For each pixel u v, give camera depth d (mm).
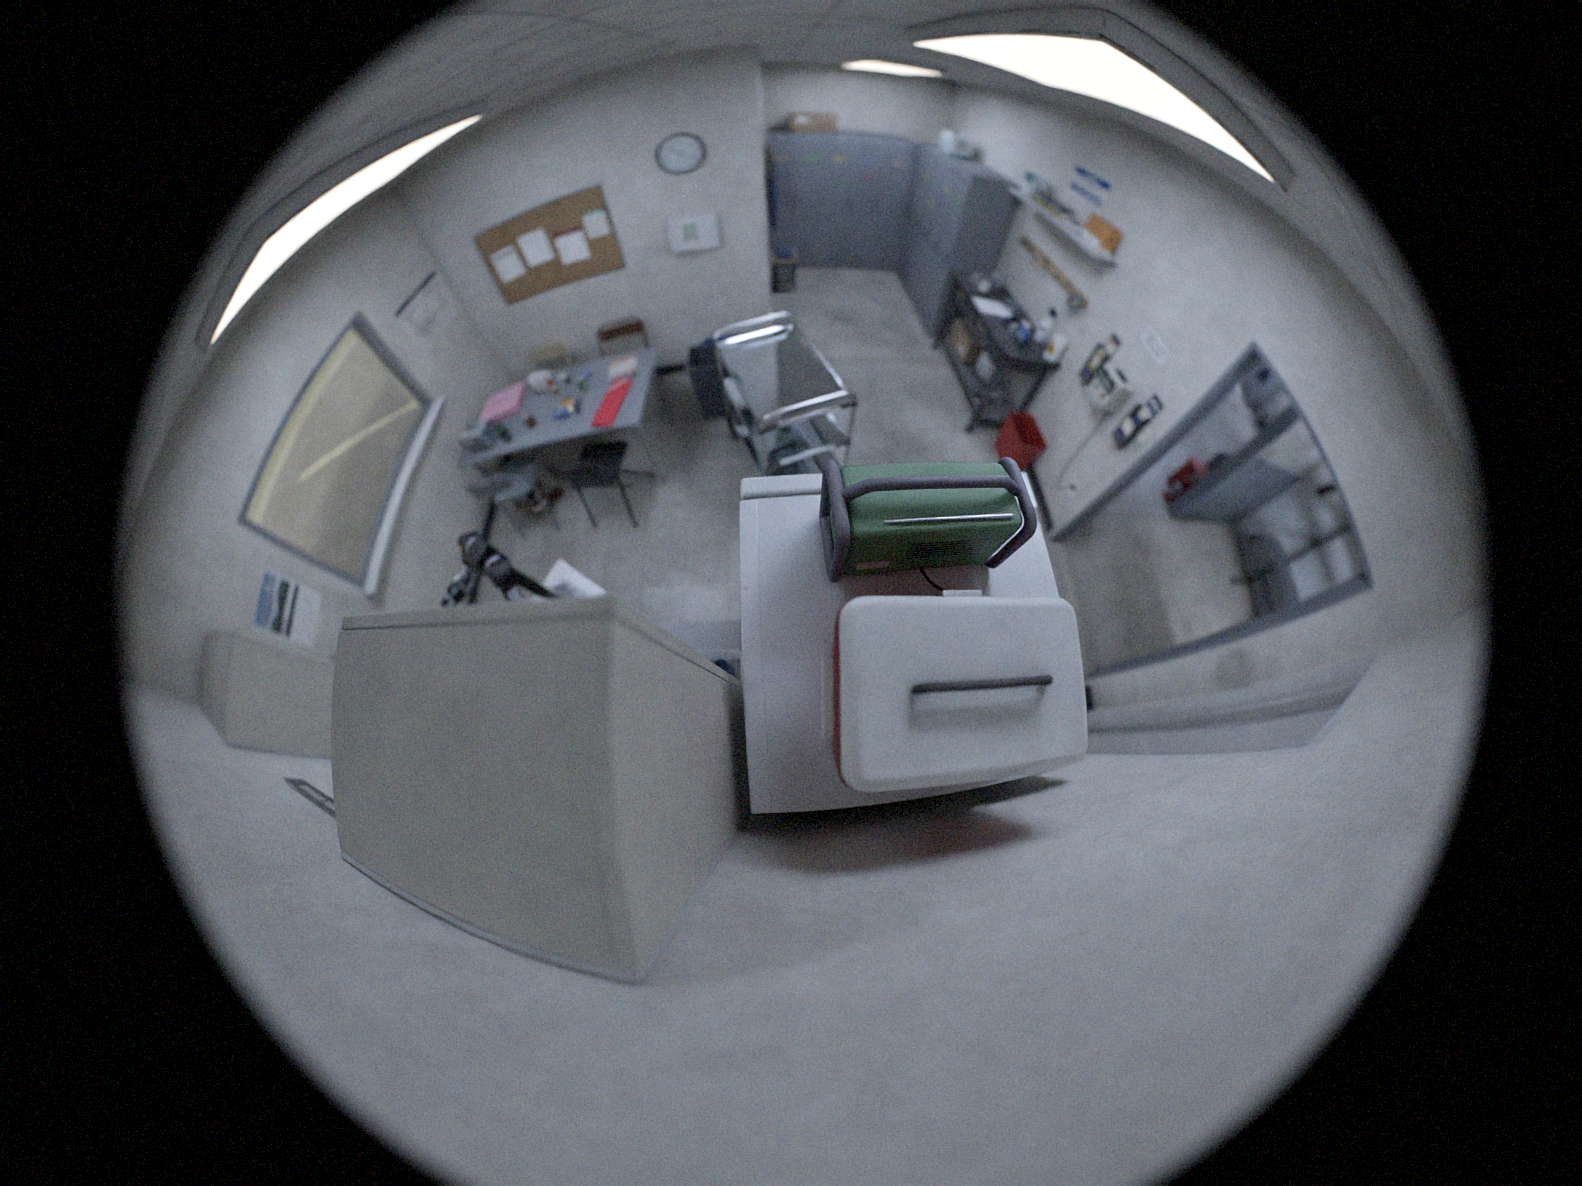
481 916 195
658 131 1105
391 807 216
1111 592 2555
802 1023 161
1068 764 422
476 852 215
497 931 192
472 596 2463
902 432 2955
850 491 591
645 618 353
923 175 2326
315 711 537
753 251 2124
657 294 2362
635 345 2807
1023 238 1964
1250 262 457
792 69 1445
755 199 1714
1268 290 449
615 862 225
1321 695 532
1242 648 1040
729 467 2836
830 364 3203
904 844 540
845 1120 71
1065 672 449
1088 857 327
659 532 2671
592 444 2384
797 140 2167
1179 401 1240
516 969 166
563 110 739
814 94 1775
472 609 284
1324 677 531
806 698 710
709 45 533
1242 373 823
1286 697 713
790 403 1917
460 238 1288
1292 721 649
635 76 673
